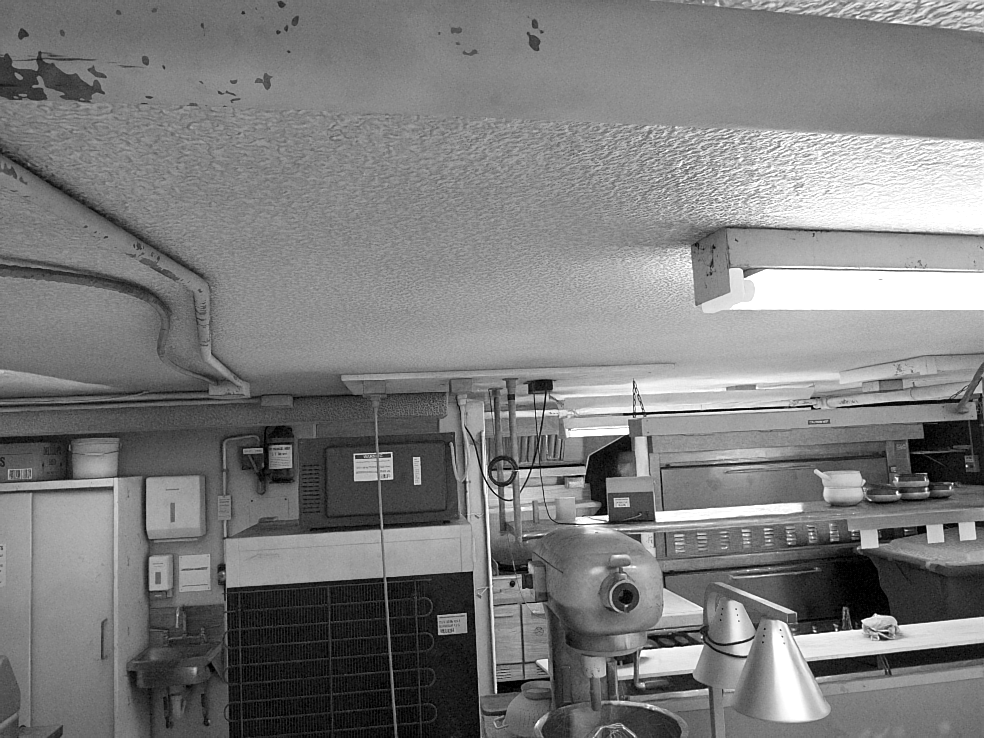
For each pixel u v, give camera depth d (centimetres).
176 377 200.1
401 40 26.4
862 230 85.5
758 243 82.1
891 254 86.4
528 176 63.4
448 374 216.6
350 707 212.5
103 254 80.2
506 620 530.0
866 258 85.4
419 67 27.0
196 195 63.9
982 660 239.5
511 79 27.8
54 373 179.0
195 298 95.7
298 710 211.4
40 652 351.7
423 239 80.8
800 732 226.8
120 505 364.6
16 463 365.0
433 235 79.5
